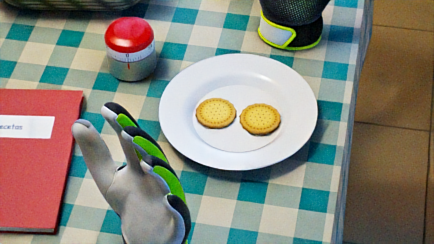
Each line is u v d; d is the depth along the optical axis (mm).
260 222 1077
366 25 1376
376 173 2096
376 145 2150
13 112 1184
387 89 2268
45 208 1082
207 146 1134
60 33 1299
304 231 1067
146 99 1211
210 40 1282
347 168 1222
